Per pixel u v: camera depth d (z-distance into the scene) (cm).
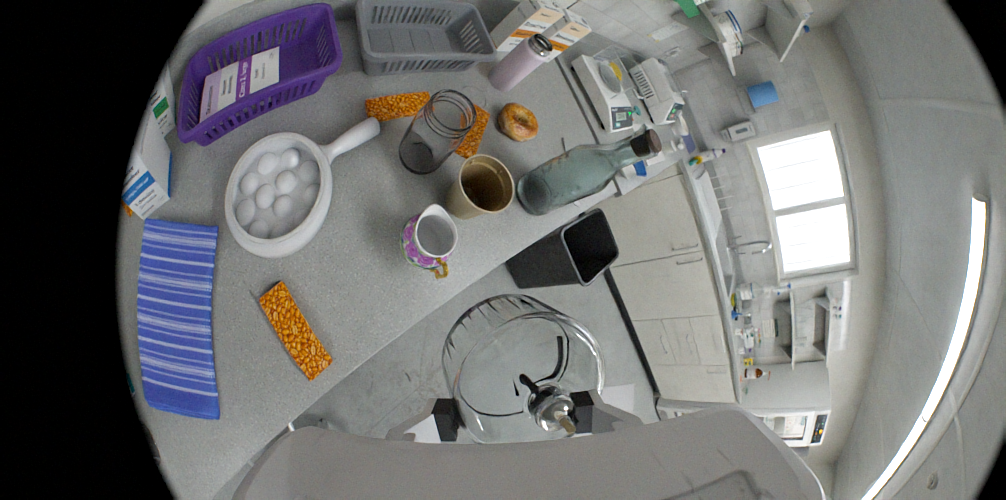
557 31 51.6
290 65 18.7
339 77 26.3
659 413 262.8
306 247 24.6
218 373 11.8
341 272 28.2
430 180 39.4
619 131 89.9
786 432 197.9
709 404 229.1
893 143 77.2
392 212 34.4
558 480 7.1
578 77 76.5
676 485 6.5
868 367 164.5
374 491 5.2
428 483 6.2
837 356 184.9
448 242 38.6
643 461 7.8
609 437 9.2
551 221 58.8
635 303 217.1
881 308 142.3
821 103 116.5
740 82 143.7
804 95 121.5
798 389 185.3
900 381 93.5
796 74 116.9
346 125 28.5
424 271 37.5
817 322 187.4
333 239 27.6
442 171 41.1
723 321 180.5
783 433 199.1
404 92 35.7
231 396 12.7
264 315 19.1
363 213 31.1
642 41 98.5
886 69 50.3
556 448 8.5
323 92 24.7
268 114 18.1
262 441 14.5
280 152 20.0
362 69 29.2
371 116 30.5
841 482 170.4
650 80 105.5
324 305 25.9
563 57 72.2
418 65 37.2
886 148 88.3
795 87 122.5
